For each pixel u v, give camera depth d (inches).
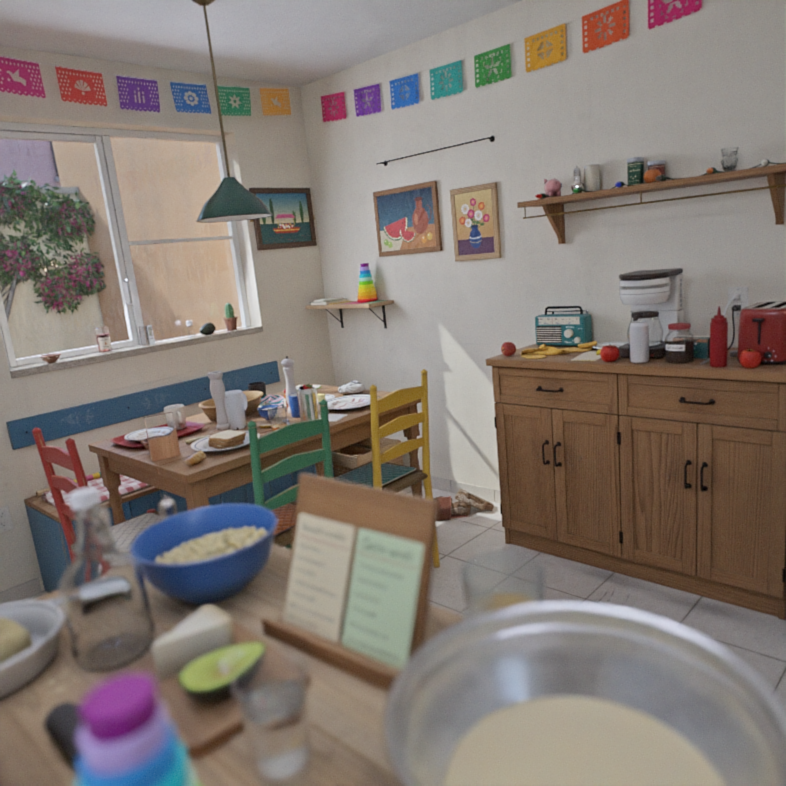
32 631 37.54
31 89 109.88
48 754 28.19
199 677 29.49
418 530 31.35
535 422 110.87
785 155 92.00
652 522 100.33
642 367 94.81
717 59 95.06
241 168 145.22
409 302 146.43
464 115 126.03
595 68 107.19
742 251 98.41
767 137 92.99
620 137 106.92
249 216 110.06
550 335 118.64
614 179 109.11
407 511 31.86
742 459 89.22
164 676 31.58
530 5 112.29
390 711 22.15
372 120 142.00
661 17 98.34
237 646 31.38
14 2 93.93
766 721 21.05
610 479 103.29
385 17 114.68
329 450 93.82
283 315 156.71
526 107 116.95
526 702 26.75
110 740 16.86
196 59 127.19
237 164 145.01
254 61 132.03
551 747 24.27
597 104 108.27
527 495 115.44
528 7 112.61
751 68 92.46
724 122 96.24
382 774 25.32
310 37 121.12
